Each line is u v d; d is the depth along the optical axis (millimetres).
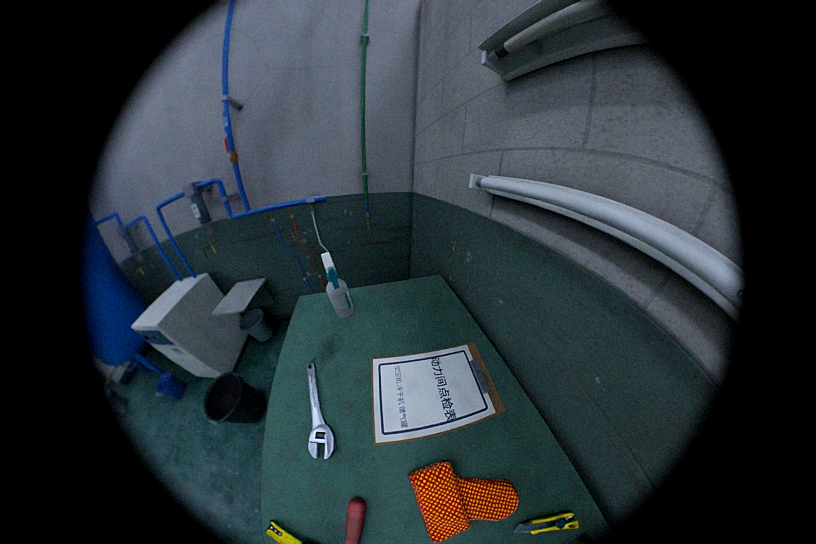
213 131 316
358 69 454
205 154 357
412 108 682
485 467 154
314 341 399
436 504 95
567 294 214
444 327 481
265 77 293
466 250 540
